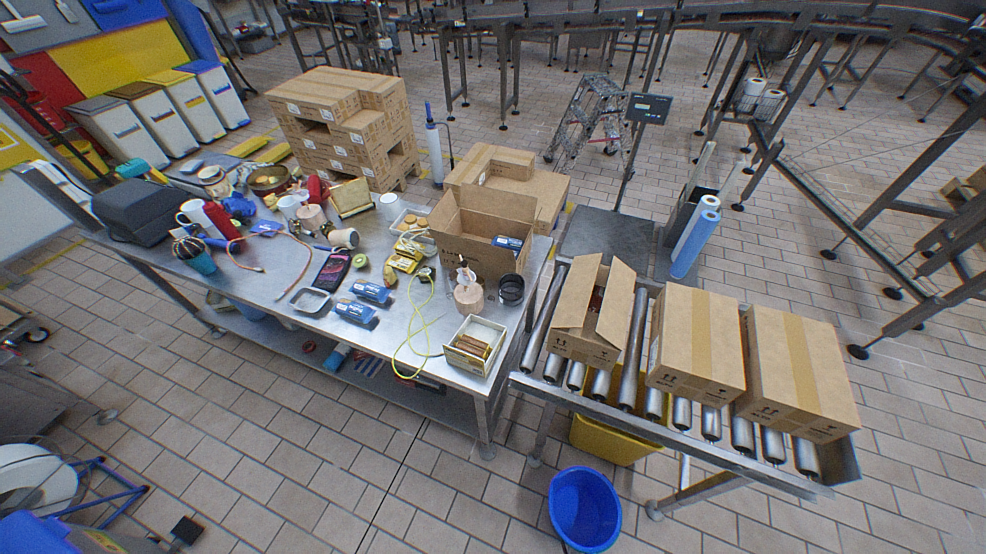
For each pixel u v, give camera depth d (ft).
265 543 4.729
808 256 8.134
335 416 5.844
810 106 13.382
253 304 3.980
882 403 5.858
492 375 3.325
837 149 11.269
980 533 4.691
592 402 3.179
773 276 7.744
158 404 6.023
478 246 3.634
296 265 4.323
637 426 3.205
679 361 2.939
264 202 5.192
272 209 5.006
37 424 5.085
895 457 5.314
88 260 8.386
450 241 3.778
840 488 5.057
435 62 17.245
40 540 3.271
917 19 7.298
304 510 4.972
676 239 8.086
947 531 4.710
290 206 4.638
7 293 7.734
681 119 12.818
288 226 4.608
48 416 5.173
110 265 8.264
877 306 7.169
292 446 5.541
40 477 4.205
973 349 6.494
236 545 4.719
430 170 10.789
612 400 5.664
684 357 2.963
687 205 7.393
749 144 11.094
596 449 5.112
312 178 5.178
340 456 5.434
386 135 8.668
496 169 8.774
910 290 5.565
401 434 5.638
